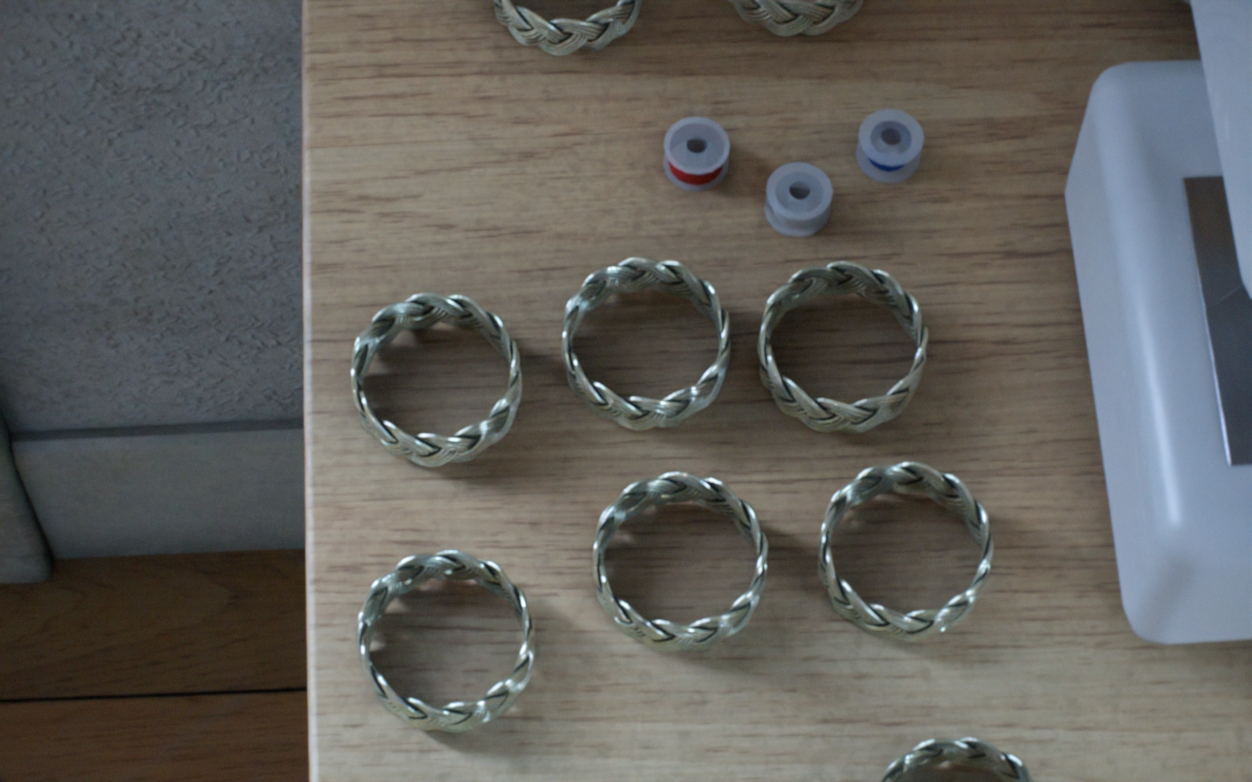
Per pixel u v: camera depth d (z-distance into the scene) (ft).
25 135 4.198
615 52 3.050
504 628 2.759
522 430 2.852
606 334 2.900
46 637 5.387
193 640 5.386
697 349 2.892
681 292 2.898
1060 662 2.743
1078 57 3.049
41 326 4.725
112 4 3.913
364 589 2.776
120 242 4.495
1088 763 2.697
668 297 2.919
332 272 2.931
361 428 2.853
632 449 2.843
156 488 5.199
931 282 2.927
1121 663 2.742
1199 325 2.602
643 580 2.781
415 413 2.860
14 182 4.314
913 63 3.045
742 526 2.781
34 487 5.169
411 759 2.699
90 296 4.644
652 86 3.031
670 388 2.873
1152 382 2.589
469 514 2.812
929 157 2.993
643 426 2.837
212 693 5.343
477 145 2.998
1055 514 2.812
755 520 2.738
